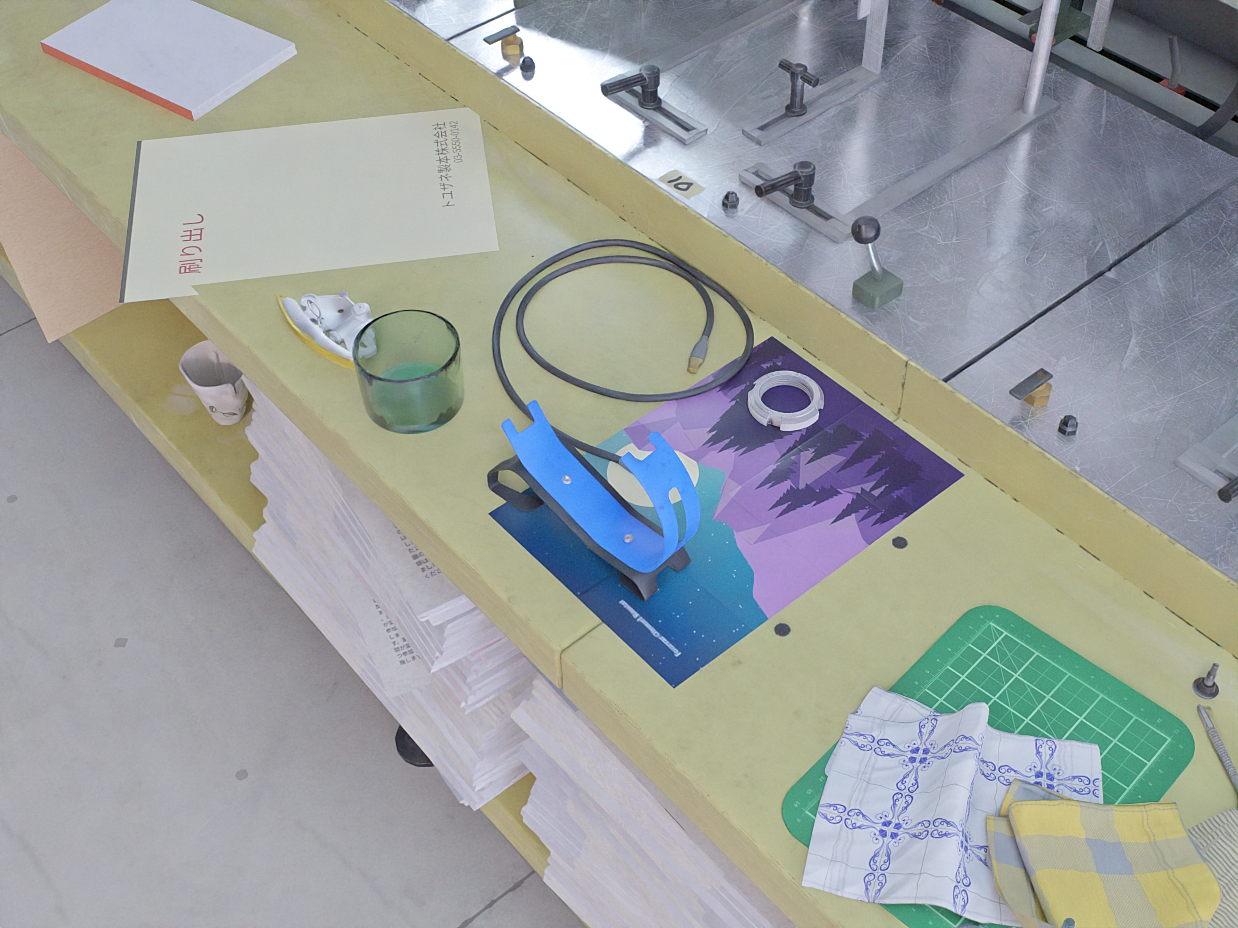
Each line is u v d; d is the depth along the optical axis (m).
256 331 1.302
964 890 0.918
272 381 1.282
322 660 2.025
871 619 1.081
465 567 1.133
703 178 1.334
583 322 1.300
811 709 1.031
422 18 1.523
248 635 2.056
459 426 1.220
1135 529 1.066
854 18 1.505
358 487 1.241
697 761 1.005
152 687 2.002
